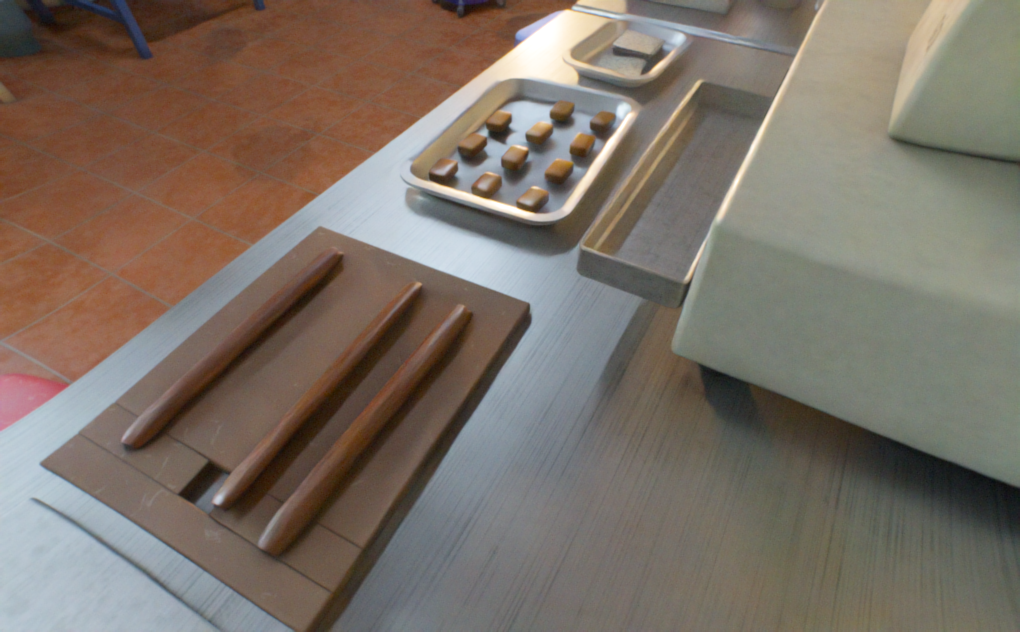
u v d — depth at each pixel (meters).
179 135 2.169
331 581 0.283
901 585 0.292
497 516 0.316
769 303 0.304
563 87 0.626
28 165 2.015
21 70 2.491
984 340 0.259
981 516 0.318
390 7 3.079
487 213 0.504
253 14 3.024
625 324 0.414
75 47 2.688
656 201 0.426
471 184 0.532
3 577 0.289
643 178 0.445
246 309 0.409
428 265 0.457
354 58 2.634
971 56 0.300
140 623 0.271
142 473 0.322
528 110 0.628
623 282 0.360
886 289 0.266
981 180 0.313
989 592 0.293
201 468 0.325
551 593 0.289
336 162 2.040
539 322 0.415
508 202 0.514
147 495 0.312
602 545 0.306
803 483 0.330
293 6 3.101
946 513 0.318
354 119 2.249
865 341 0.290
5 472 0.334
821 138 0.343
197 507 0.310
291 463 0.327
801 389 0.333
